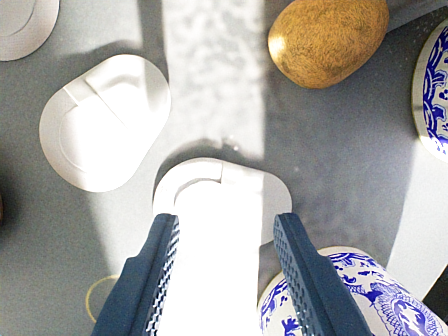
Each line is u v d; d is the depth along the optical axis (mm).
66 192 127
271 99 126
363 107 131
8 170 121
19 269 135
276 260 150
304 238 98
